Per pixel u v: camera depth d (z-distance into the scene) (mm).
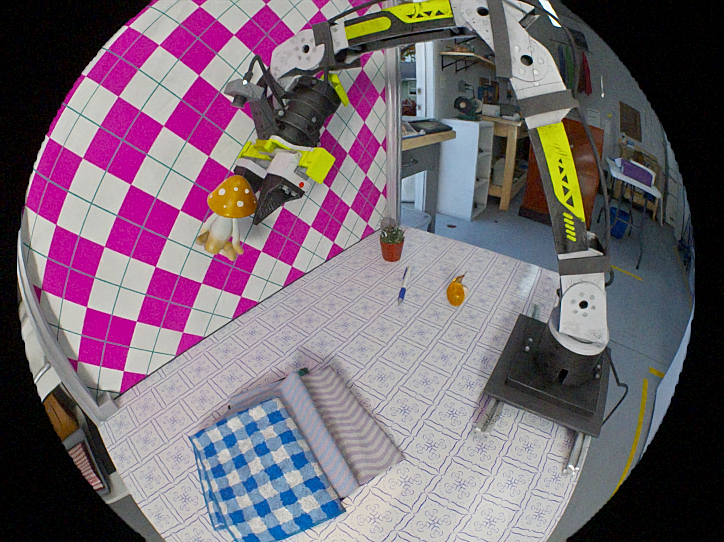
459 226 2534
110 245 322
